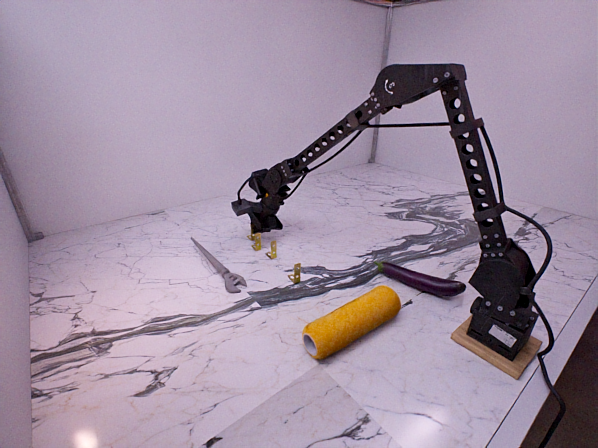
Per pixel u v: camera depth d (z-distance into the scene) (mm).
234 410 493
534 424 1198
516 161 1339
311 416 486
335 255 923
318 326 571
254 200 1318
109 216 1107
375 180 1597
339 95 1590
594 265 894
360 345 615
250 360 579
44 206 979
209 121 1215
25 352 556
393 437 459
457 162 1536
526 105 1262
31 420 473
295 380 543
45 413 484
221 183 1340
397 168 1813
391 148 1813
